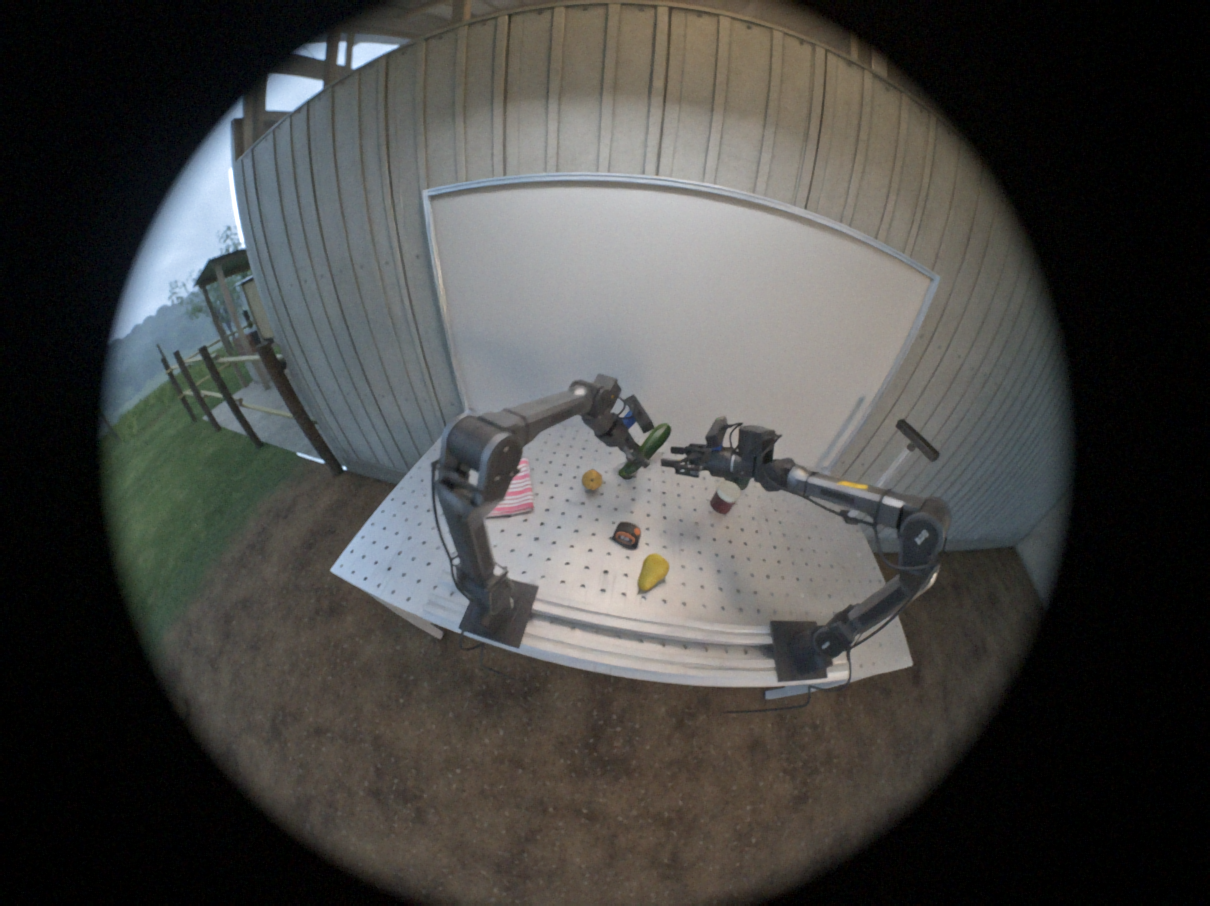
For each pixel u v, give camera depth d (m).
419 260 0.792
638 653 0.464
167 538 0.891
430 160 0.571
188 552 0.920
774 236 0.548
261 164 0.452
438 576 0.593
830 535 0.720
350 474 1.788
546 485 0.849
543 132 0.517
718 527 0.751
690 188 0.516
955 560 1.248
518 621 0.496
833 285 0.574
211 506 1.278
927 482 0.985
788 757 0.656
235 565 1.026
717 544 0.706
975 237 0.308
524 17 0.266
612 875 0.359
